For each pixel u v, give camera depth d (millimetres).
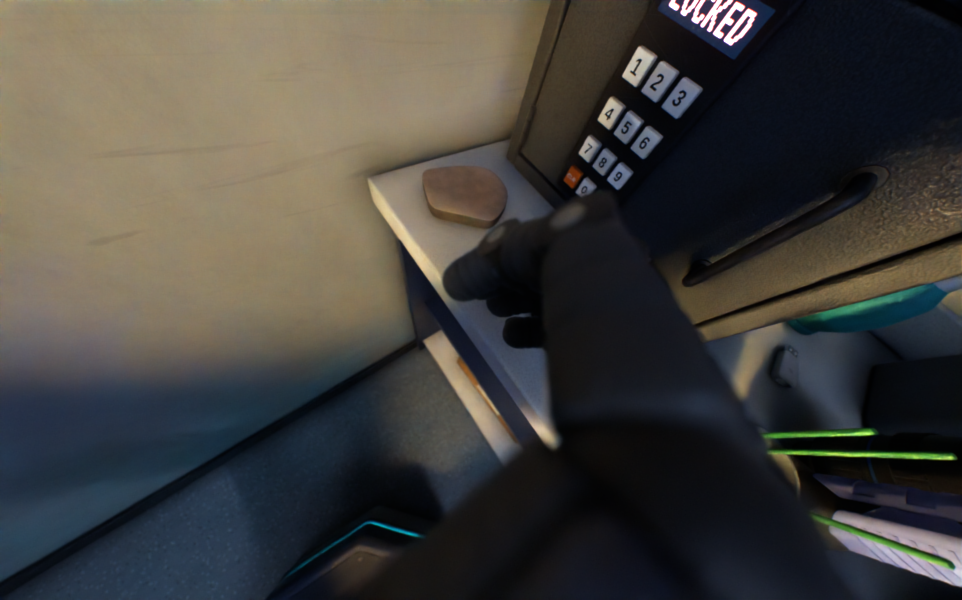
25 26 121
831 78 129
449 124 303
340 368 733
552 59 232
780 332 303
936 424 228
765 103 149
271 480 760
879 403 270
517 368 217
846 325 269
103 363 283
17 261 181
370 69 215
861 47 120
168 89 161
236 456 767
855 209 142
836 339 318
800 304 179
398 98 246
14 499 370
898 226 134
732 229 189
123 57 143
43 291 203
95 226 191
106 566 630
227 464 755
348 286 441
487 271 57
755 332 295
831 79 129
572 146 257
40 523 457
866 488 152
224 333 355
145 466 517
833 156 140
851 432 110
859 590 196
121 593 617
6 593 578
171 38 147
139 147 173
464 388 874
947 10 120
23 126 141
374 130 257
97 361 277
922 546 125
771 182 162
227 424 587
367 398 905
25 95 135
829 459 204
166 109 167
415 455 861
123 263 220
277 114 202
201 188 211
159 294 259
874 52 118
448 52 240
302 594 512
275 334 426
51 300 211
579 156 250
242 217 248
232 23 155
